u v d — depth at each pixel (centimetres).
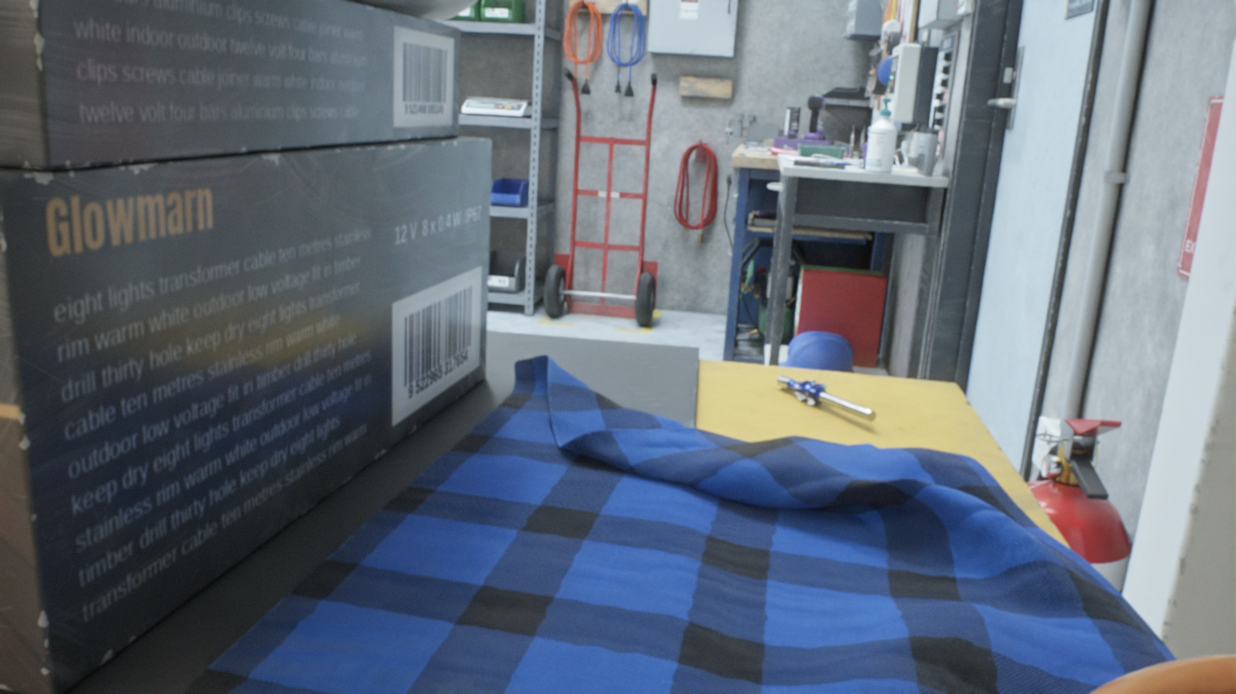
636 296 461.4
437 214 50.2
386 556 36.6
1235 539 80.2
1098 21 145.8
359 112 42.2
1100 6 145.3
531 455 47.6
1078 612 36.0
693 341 448.1
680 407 57.5
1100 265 136.1
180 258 30.2
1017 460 205.6
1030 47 224.3
